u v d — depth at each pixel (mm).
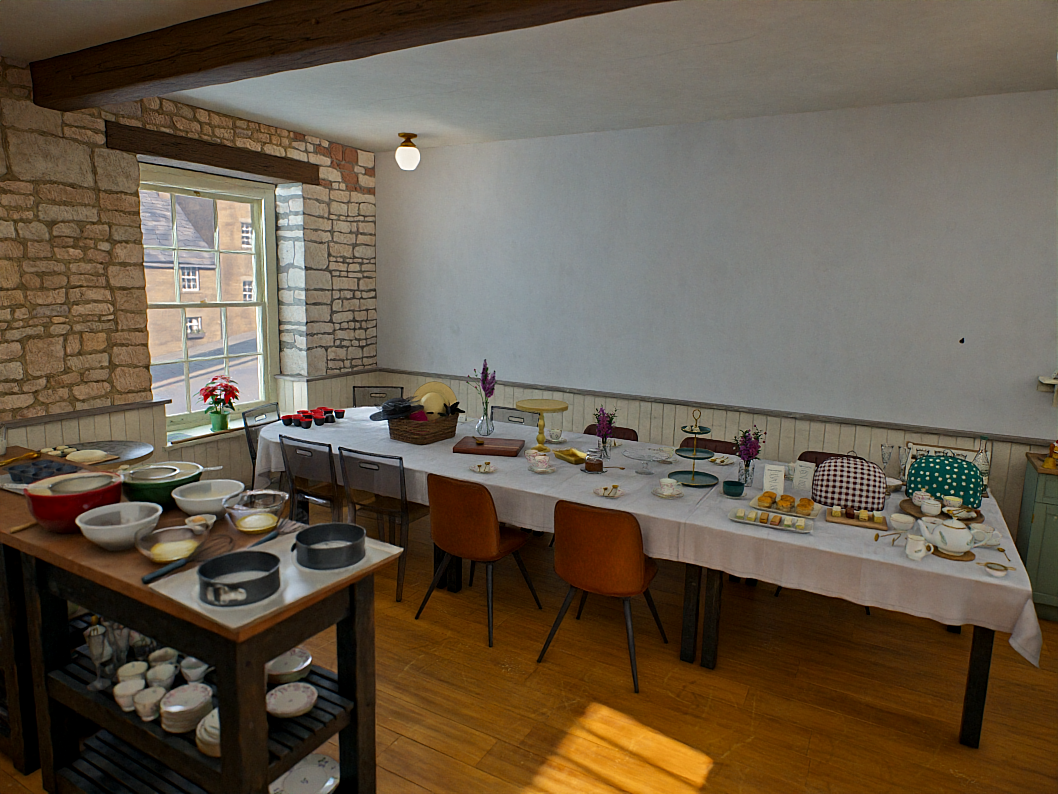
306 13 2747
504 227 5659
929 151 4130
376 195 6288
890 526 3028
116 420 4337
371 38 2621
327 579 1907
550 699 2937
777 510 3184
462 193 5821
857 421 4445
